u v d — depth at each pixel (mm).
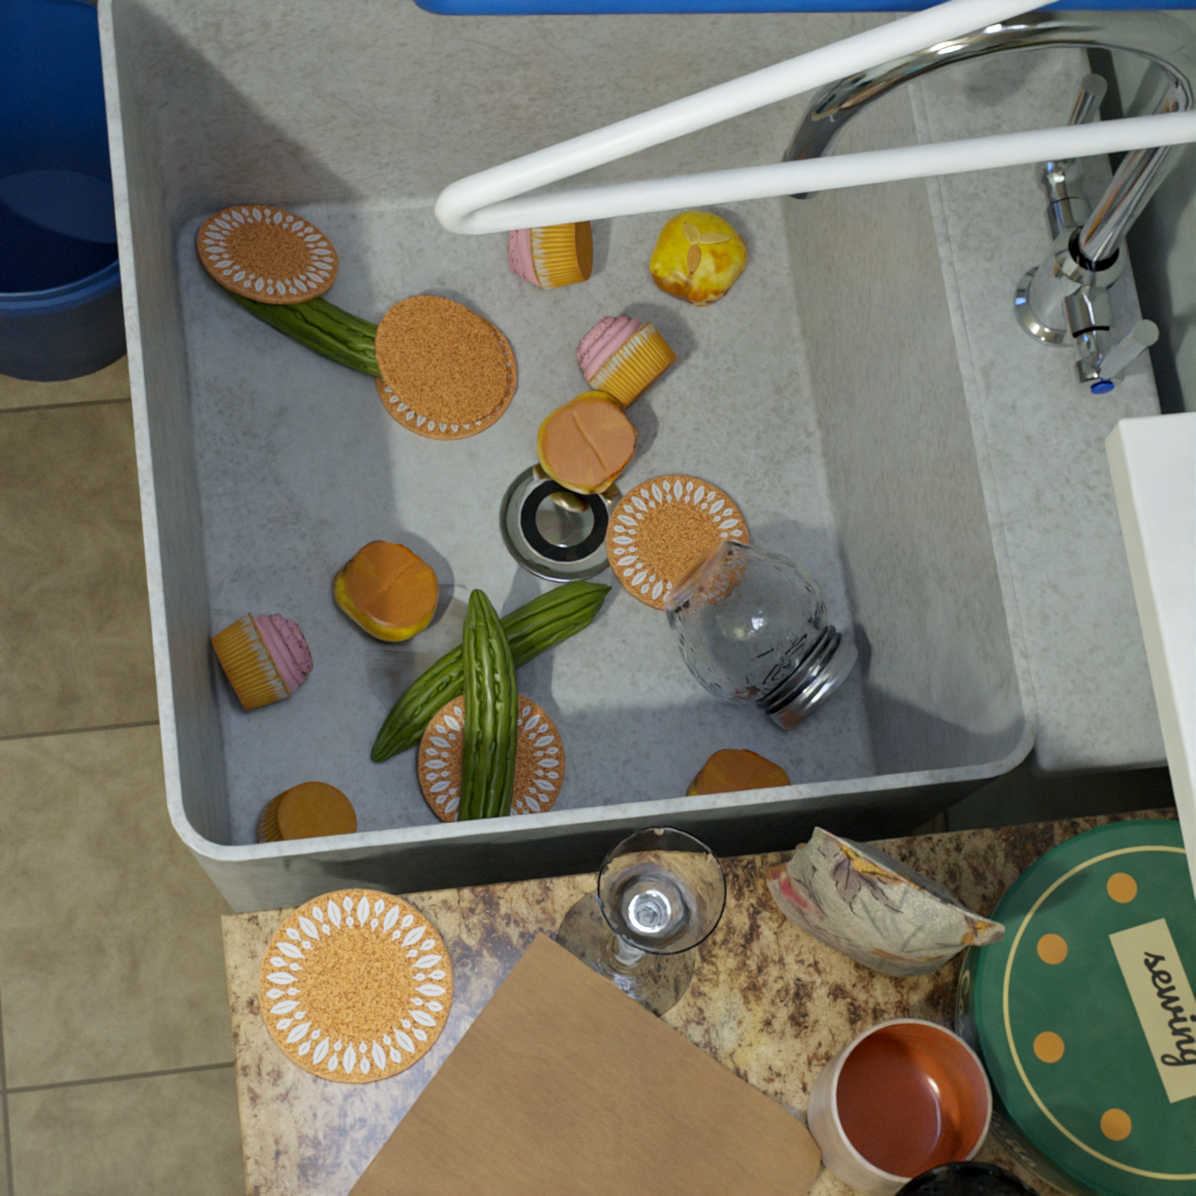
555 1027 1375
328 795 1731
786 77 756
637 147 774
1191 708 794
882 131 1691
